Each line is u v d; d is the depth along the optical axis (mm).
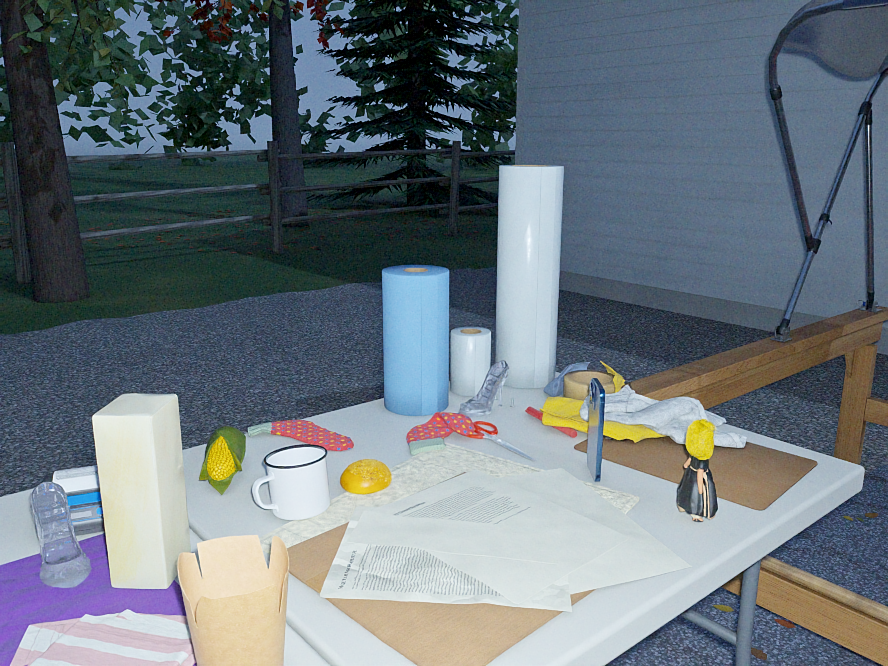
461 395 1524
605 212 5966
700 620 1294
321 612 826
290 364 4283
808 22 2003
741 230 5119
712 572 926
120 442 822
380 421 1384
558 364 4308
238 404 3638
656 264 5679
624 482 1143
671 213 5516
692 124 5276
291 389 3858
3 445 3142
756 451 1251
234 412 3532
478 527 985
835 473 1177
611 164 5854
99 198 7095
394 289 1364
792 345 2385
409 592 847
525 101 6426
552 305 1547
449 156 9859
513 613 812
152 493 835
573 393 1457
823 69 4559
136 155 7271
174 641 763
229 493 1101
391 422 1379
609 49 5702
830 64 2133
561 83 6102
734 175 5098
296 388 3874
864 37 2157
